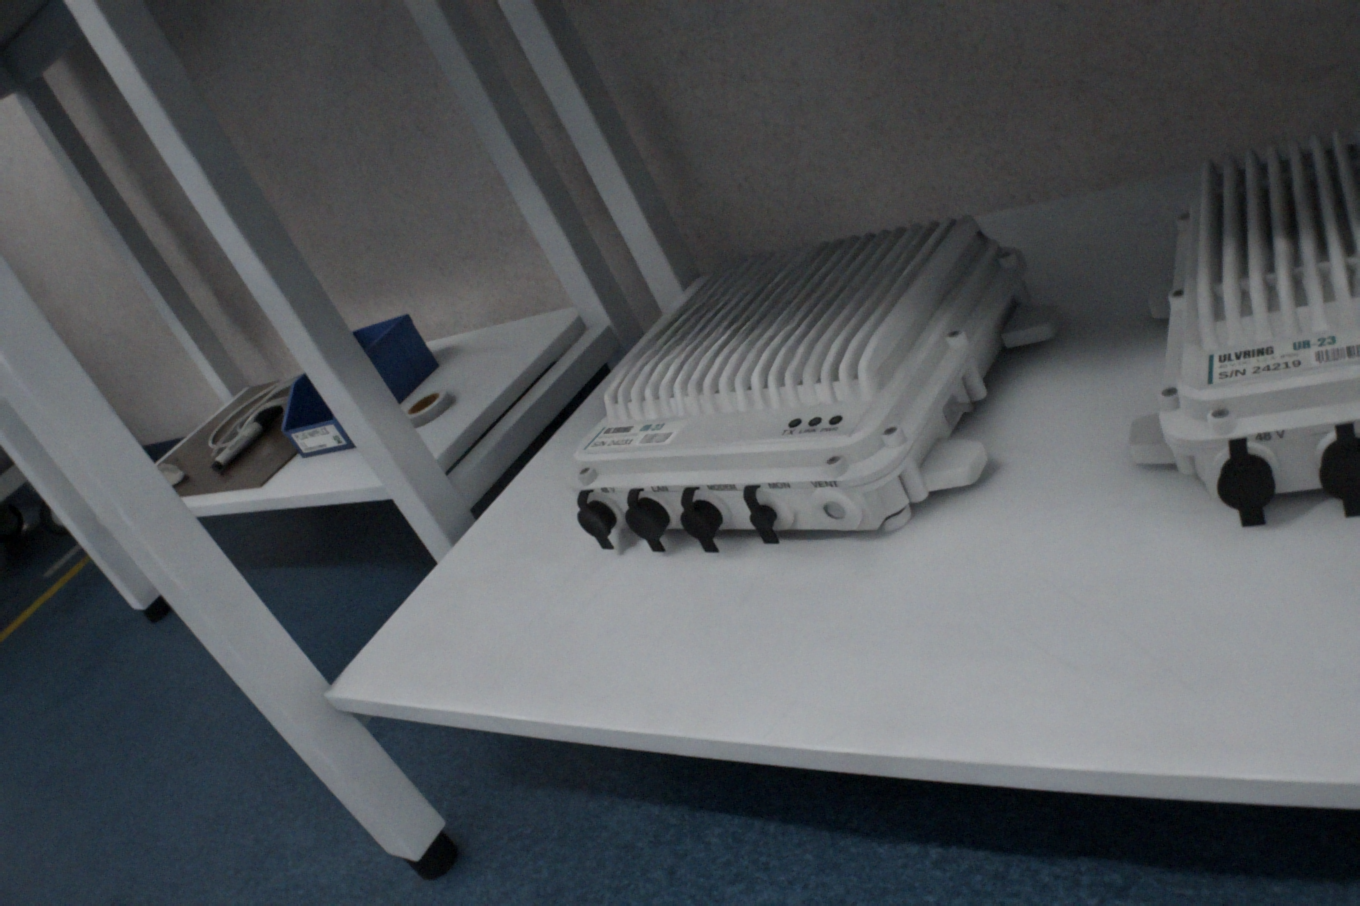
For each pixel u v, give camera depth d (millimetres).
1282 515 483
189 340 1650
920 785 698
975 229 716
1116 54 845
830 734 505
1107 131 890
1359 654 401
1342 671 399
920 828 669
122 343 1936
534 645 685
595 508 712
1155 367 630
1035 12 855
